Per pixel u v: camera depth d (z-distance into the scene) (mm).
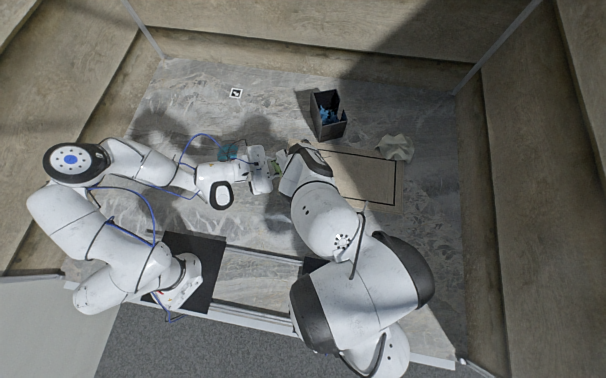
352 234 334
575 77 643
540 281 648
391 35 1018
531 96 773
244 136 1190
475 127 1035
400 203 1058
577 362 536
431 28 960
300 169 628
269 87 1290
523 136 779
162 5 1073
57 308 1282
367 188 1084
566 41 684
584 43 633
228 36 1170
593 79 597
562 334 575
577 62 644
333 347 289
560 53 697
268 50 1208
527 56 815
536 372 620
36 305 1176
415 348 876
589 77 608
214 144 1178
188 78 1320
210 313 929
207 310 907
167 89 1297
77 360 1450
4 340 1066
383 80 1262
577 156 606
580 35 647
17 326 1108
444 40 998
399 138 1120
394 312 294
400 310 296
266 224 1039
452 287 942
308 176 469
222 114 1236
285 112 1234
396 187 1083
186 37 1221
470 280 915
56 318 1284
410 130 1185
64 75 892
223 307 914
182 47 1290
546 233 653
